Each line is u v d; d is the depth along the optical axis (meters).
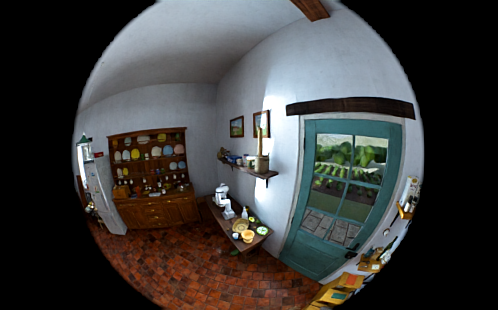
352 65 0.276
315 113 0.672
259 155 1.066
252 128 1.325
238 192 1.813
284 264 0.919
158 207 1.346
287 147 0.932
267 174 0.994
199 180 2.371
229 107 1.805
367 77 0.217
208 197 1.816
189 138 2.134
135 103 1.145
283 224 1.001
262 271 0.841
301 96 0.734
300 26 0.409
